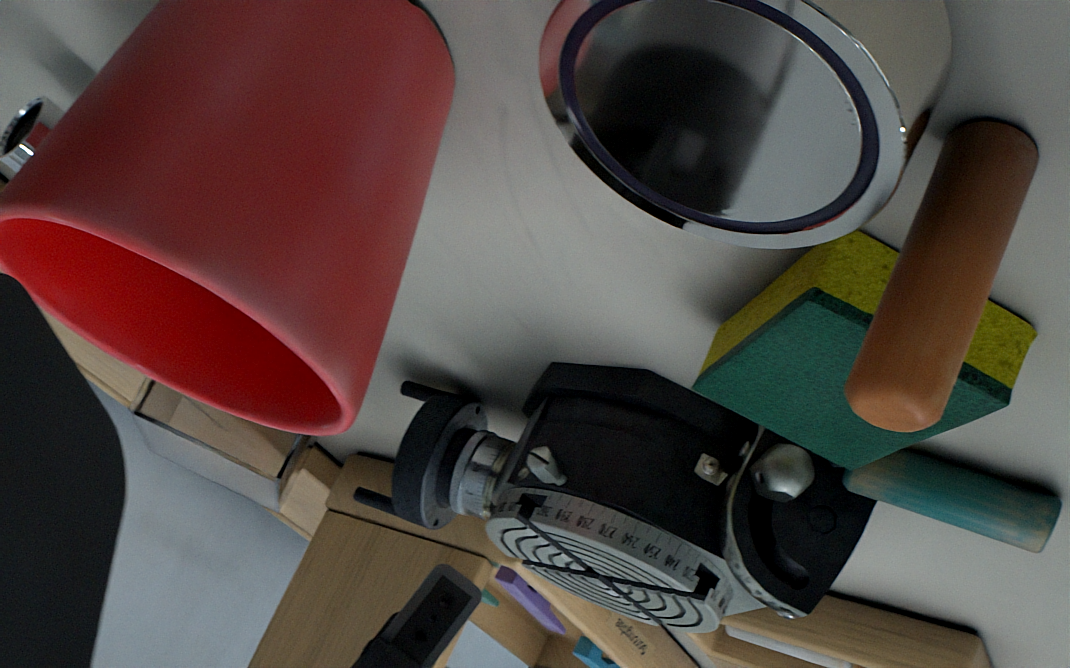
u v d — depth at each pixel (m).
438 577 0.420
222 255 0.233
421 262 0.401
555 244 0.342
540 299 0.383
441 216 0.361
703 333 0.349
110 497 0.080
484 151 0.312
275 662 0.675
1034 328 0.260
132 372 0.680
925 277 0.203
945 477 0.337
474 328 0.435
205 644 0.978
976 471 0.337
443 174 0.335
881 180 0.196
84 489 0.077
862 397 0.207
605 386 0.405
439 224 0.367
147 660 0.935
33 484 0.070
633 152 0.229
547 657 0.911
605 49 0.207
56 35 0.363
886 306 0.208
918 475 0.341
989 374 0.256
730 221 0.233
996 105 0.202
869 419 0.213
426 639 0.410
